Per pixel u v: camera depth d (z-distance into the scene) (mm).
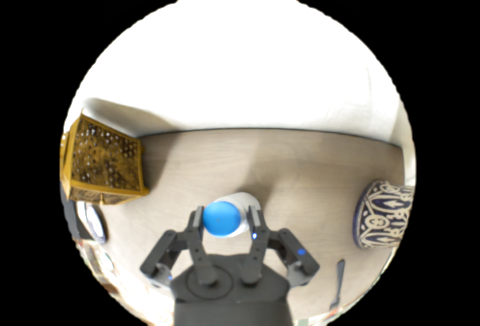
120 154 245
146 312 1164
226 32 88
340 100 156
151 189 316
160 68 129
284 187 255
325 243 221
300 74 132
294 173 254
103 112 199
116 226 337
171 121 278
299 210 243
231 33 89
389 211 113
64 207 426
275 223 249
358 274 177
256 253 108
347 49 66
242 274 87
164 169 314
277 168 262
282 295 74
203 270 88
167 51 104
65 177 86
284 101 192
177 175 304
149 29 60
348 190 225
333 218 225
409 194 64
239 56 120
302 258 104
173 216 293
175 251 130
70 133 99
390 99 86
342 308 557
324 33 62
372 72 71
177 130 325
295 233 238
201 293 77
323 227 227
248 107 220
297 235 237
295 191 249
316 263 96
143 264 88
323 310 174
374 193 176
